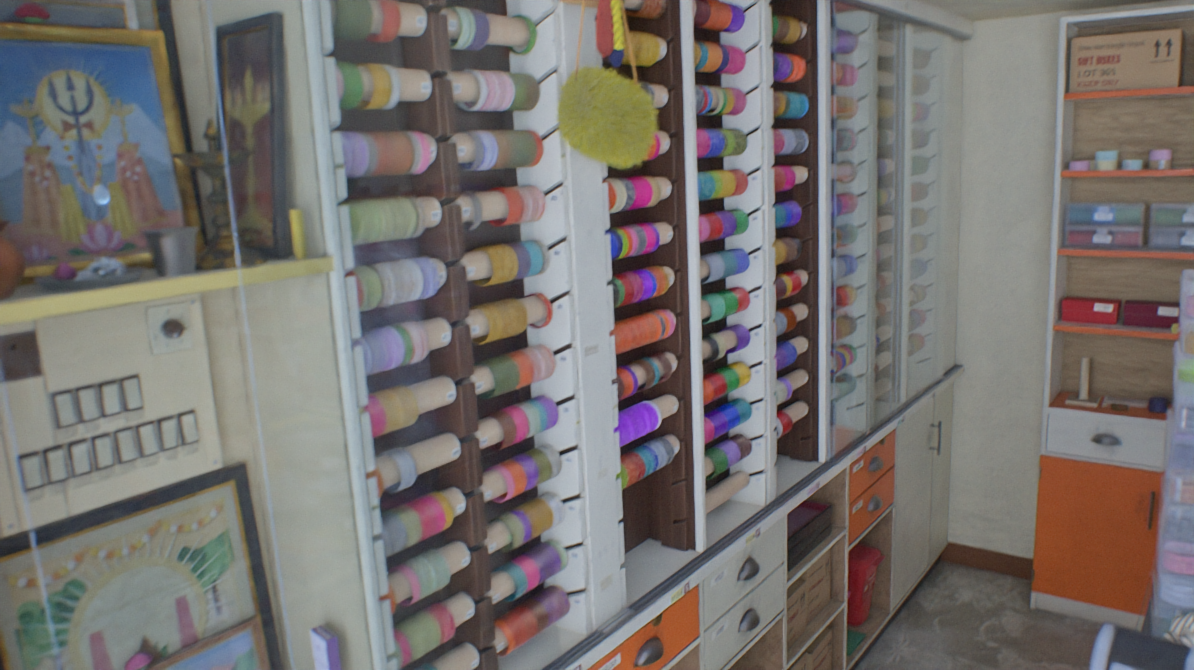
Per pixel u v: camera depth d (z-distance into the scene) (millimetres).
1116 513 3154
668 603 1880
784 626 2485
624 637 1754
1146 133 3093
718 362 2341
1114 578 3196
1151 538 3096
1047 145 3310
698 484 2035
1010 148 3392
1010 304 3500
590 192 1612
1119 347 3276
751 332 2246
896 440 3140
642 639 1886
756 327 2252
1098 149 3197
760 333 2231
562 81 1534
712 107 2041
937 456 3587
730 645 2223
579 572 1703
